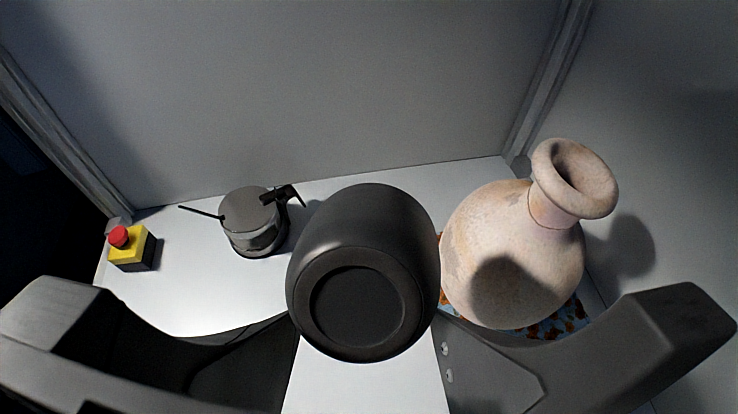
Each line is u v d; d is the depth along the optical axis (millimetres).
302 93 407
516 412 51
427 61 404
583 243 251
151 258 431
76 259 1238
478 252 265
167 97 348
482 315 281
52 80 259
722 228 199
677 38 213
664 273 278
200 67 331
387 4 324
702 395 205
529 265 236
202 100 370
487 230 265
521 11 351
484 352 72
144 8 246
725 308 193
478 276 264
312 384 333
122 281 404
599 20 314
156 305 385
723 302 196
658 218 286
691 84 212
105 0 220
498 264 249
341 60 378
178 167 453
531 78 459
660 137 269
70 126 319
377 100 446
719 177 199
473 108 497
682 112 231
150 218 494
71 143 329
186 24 280
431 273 104
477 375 75
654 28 237
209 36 302
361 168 565
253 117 418
